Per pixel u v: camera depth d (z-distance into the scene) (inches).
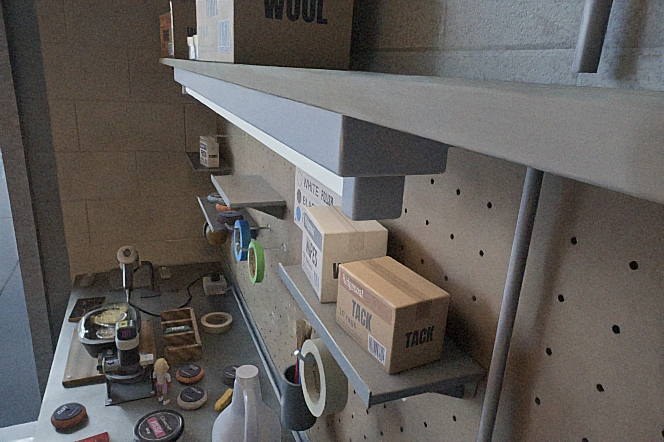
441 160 12.42
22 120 70.47
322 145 12.33
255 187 47.73
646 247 12.65
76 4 69.05
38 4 67.43
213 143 68.45
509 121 5.27
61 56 70.29
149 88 75.96
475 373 18.77
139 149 78.17
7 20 66.30
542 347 16.22
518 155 5.18
